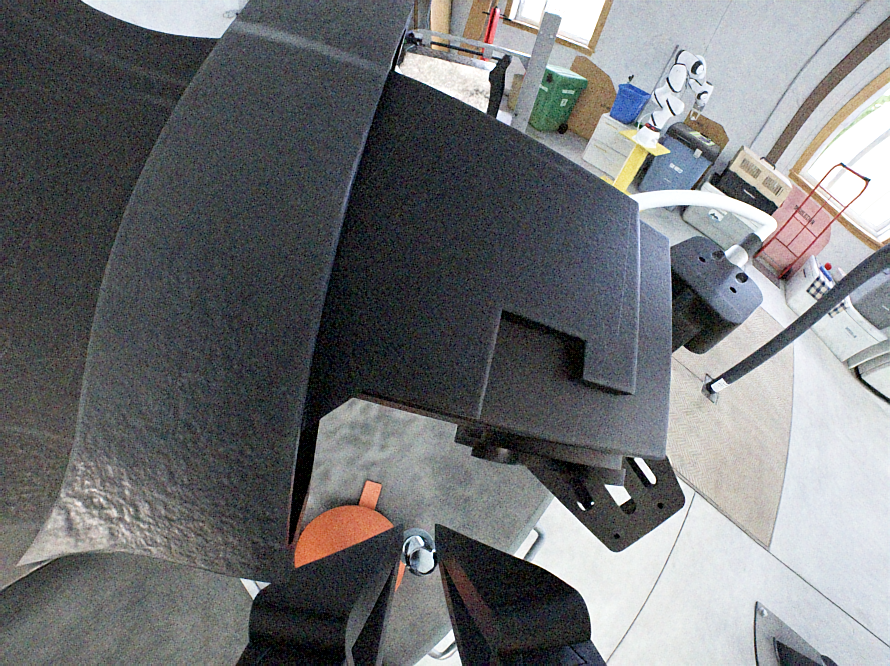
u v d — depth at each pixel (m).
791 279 2.458
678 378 1.558
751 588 0.929
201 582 0.228
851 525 1.165
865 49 1.532
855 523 1.177
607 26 2.603
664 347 0.053
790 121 1.990
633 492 0.132
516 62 3.430
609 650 0.780
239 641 0.205
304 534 0.278
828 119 1.788
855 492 1.297
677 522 1.111
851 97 1.656
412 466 0.361
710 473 1.258
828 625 0.886
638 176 3.076
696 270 0.129
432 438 0.385
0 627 0.187
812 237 2.297
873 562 1.072
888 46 1.509
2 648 0.183
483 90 1.582
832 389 1.838
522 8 3.065
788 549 1.047
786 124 2.038
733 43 1.974
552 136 3.189
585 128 3.325
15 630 0.187
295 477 0.059
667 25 2.251
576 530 1.049
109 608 0.195
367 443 0.366
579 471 0.053
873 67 1.559
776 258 2.642
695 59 1.600
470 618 0.078
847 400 1.806
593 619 0.857
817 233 2.245
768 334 1.990
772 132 2.168
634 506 0.131
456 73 1.545
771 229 0.140
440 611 0.274
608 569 0.974
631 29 2.483
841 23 1.553
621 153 2.688
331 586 0.057
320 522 0.285
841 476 1.352
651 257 0.057
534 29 3.029
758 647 0.796
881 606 0.969
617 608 0.885
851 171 1.725
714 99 2.383
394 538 0.097
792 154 2.130
